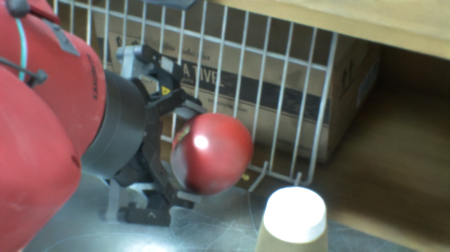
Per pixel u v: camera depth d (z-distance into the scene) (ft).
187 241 2.170
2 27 1.251
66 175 1.011
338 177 3.389
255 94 3.421
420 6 2.133
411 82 3.904
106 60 3.790
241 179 3.399
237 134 1.946
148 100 1.799
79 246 2.168
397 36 2.055
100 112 1.450
